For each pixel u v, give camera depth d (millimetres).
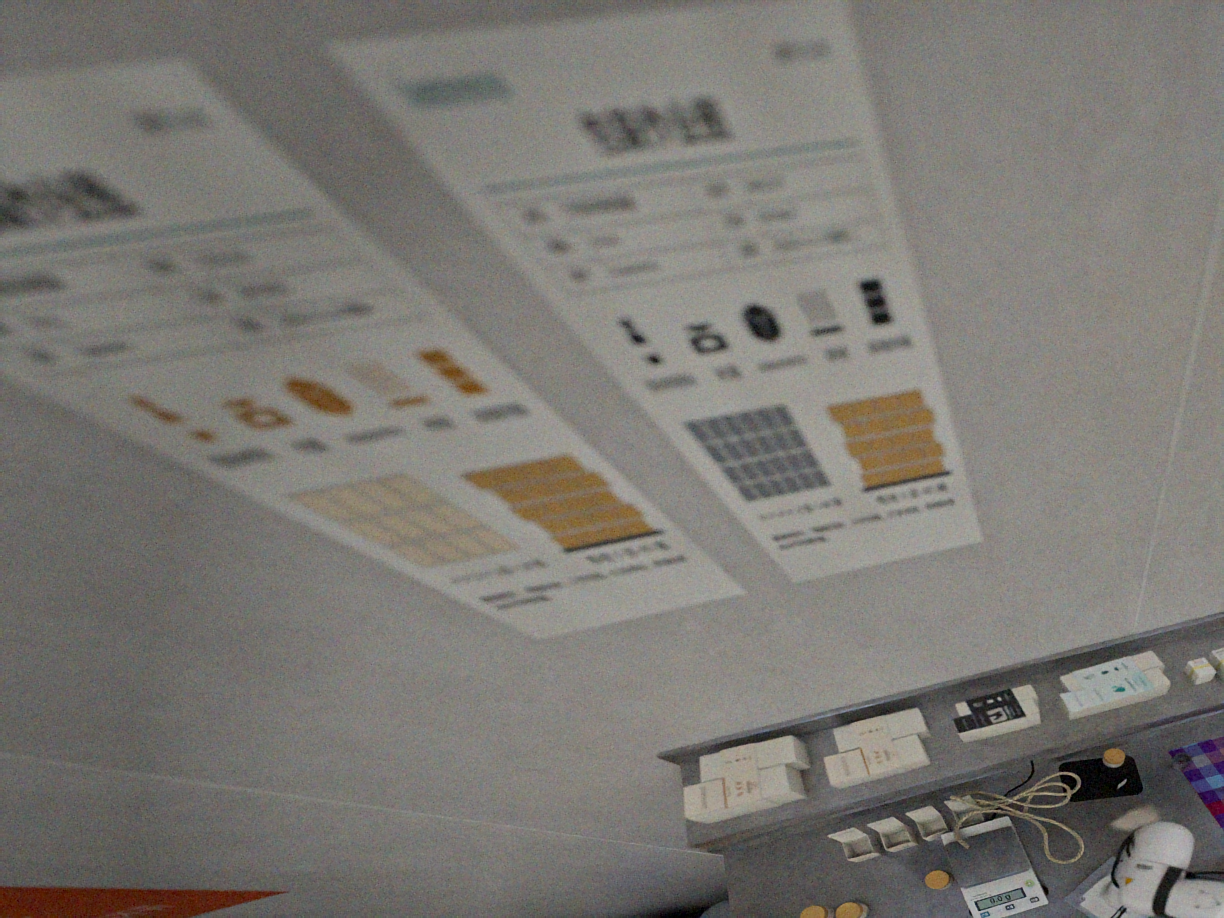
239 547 298
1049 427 377
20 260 188
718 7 181
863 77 204
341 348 233
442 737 506
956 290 281
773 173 221
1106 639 714
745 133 209
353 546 314
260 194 190
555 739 563
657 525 359
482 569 352
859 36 196
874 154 224
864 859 1064
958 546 464
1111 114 235
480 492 306
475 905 998
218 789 484
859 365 301
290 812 549
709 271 244
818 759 678
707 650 498
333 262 209
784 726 664
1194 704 696
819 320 275
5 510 254
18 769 398
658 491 338
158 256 196
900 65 205
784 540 401
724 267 244
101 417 232
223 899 683
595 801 730
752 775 625
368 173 193
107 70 161
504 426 279
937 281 275
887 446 353
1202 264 304
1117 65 222
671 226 227
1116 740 1144
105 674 347
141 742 409
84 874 548
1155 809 1102
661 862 1078
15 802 429
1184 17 214
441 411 265
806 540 407
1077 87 224
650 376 277
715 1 181
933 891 1031
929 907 1014
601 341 257
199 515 278
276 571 317
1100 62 219
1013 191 250
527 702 494
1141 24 213
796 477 355
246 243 199
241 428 249
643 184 214
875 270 262
